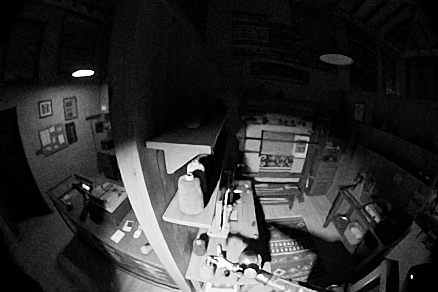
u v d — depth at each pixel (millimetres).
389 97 985
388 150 1055
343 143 2111
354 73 1902
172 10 364
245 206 1488
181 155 505
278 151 2466
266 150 2482
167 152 507
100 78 2478
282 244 1559
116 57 270
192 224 473
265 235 1753
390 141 1025
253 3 1794
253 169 2820
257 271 478
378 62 1689
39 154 1102
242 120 2198
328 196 2399
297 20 1767
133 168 369
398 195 755
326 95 2205
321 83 2149
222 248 967
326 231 1618
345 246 1226
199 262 823
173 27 430
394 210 750
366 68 1789
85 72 1426
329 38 1775
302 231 1727
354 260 840
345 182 1948
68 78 1587
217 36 2093
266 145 2453
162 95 462
